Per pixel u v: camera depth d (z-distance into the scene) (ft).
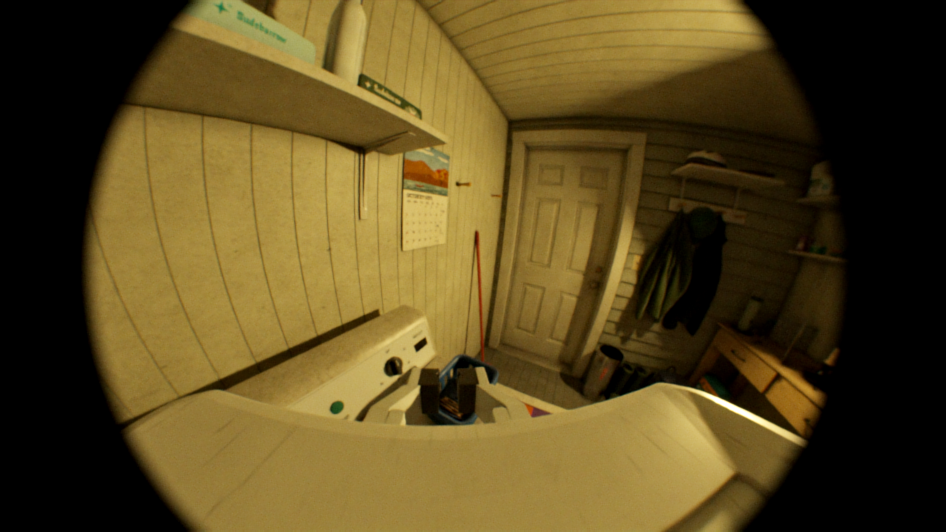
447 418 1.062
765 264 2.076
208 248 0.713
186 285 0.625
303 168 1.128
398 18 1.249
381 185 1.804
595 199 4.194
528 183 4.960
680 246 2.914
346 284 1.689
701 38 0.928
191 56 0.227
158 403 0.445
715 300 2.799
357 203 1.620
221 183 0.709
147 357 0.434
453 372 1.633
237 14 0.250
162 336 0.511
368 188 1.682
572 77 2.371
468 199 3.453
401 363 1.536
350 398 1.122
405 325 1.716
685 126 2.478
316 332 1.467
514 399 0.218
